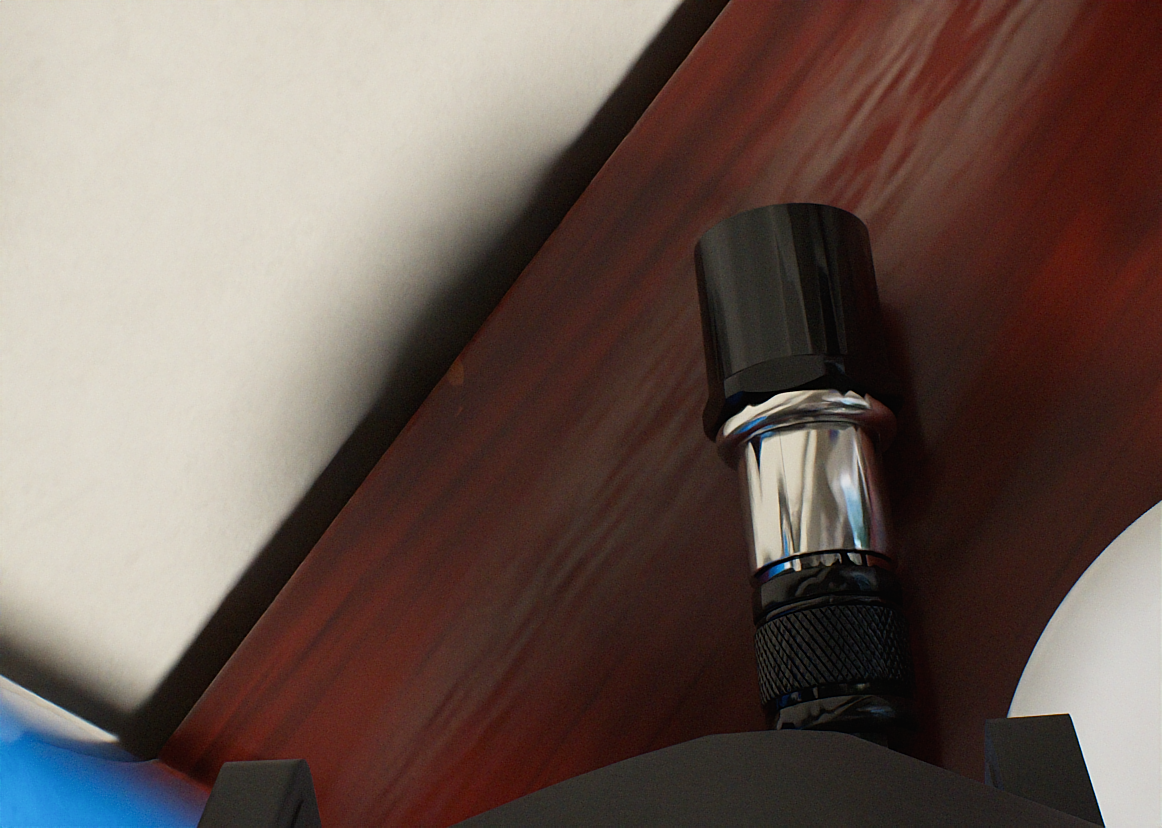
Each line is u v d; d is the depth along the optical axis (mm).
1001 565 327
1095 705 208
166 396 351
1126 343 336
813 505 314
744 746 69
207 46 318
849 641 304
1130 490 325
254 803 92
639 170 388
